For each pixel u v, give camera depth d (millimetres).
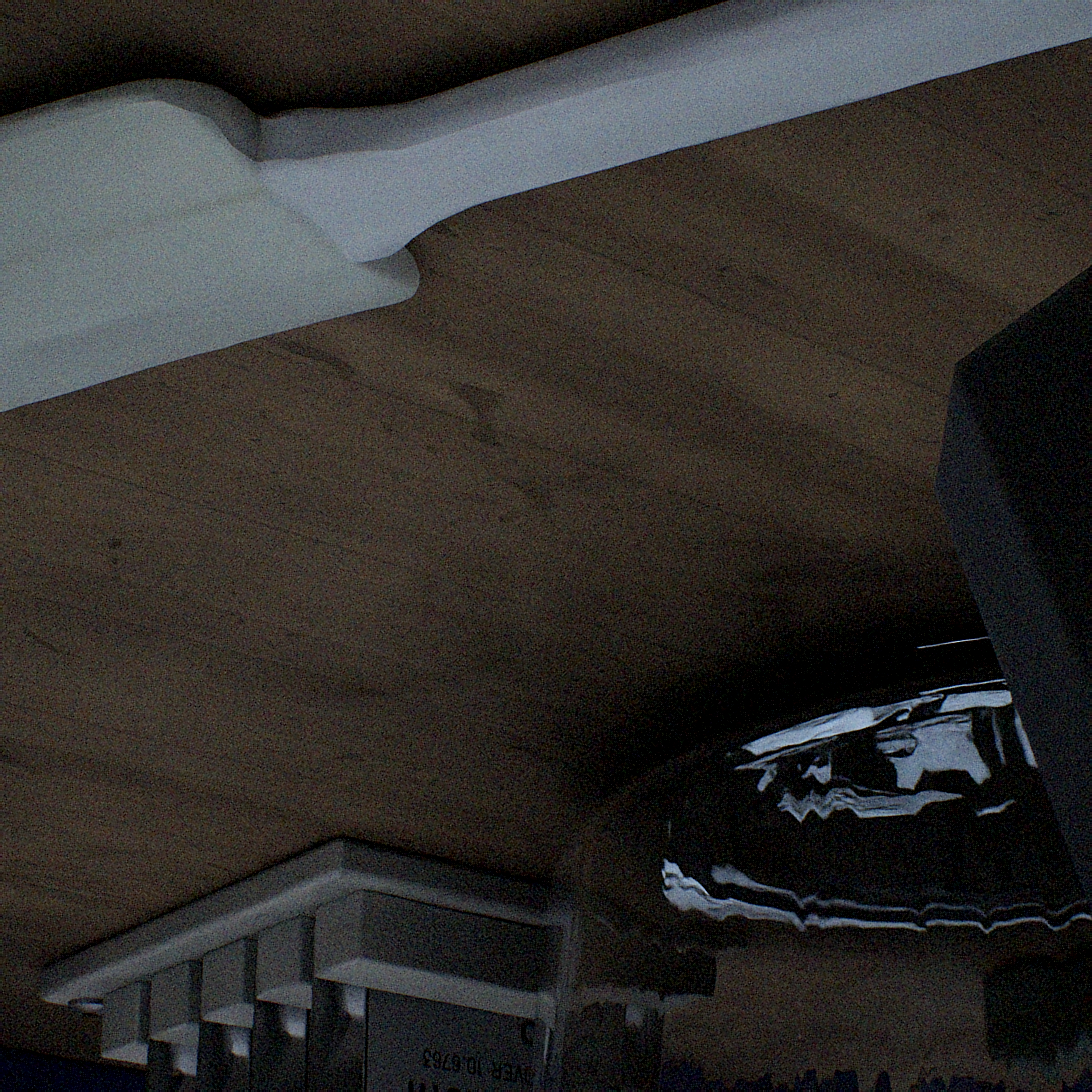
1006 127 268
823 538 361
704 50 243
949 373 317
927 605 383
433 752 439
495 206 282
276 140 260
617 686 412
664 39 246
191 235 268
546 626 389
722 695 415
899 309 303
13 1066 631
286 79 260
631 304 302
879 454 337
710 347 311
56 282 277
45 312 283
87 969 545
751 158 274
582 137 255
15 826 476
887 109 265
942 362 315
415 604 382
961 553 55
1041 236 288
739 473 342
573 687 412
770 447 335
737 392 322
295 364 315
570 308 302
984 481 53
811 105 250
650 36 246
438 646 396
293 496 348
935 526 357
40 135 257
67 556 366
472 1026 509
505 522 356
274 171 259
